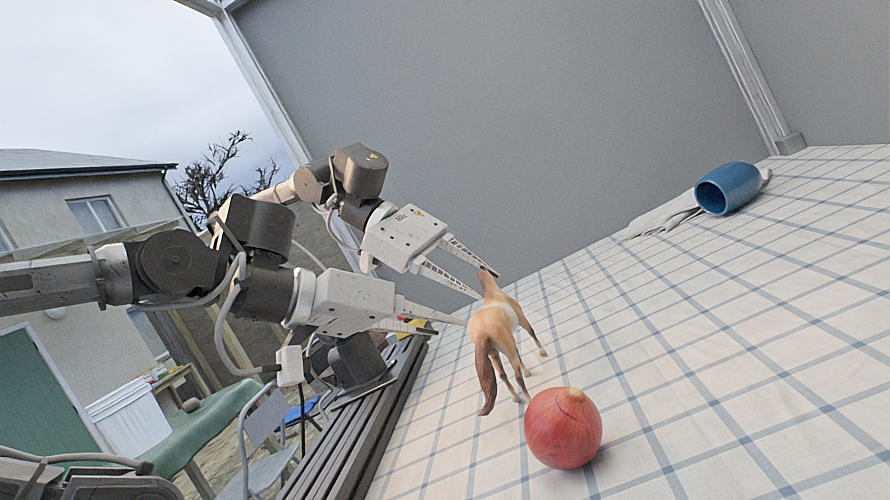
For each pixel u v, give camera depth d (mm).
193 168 32937
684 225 999
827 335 465
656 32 1144
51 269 412
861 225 628
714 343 549
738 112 1148
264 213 522
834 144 980
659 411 487
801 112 1030
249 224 515
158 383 5521
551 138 1214
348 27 1238
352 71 1254
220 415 2919
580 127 1200
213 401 3143
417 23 1213
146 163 12696
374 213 759
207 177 32078
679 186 1191
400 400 852
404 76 1238
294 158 1270
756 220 825
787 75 1013
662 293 745
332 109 1276
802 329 493
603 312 793
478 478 539
